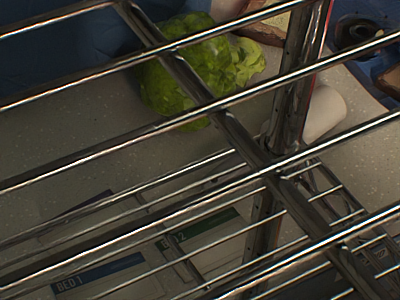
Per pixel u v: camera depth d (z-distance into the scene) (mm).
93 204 669
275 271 222
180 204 231
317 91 1246
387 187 1216
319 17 621
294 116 682
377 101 1316
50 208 1149
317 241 227
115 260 1106
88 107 1262
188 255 647
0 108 247
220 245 1132
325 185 1209
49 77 1254
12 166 1186
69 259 219
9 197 1155
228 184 236
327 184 1211
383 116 256
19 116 1241
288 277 1124
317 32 630
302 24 626
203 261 1115
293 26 632
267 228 770
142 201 678
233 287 217
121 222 1142
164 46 267
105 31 1260
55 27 1202
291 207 239
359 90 1327
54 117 1245
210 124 1261
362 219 232
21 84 1231
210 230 1145
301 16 622
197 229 1144
